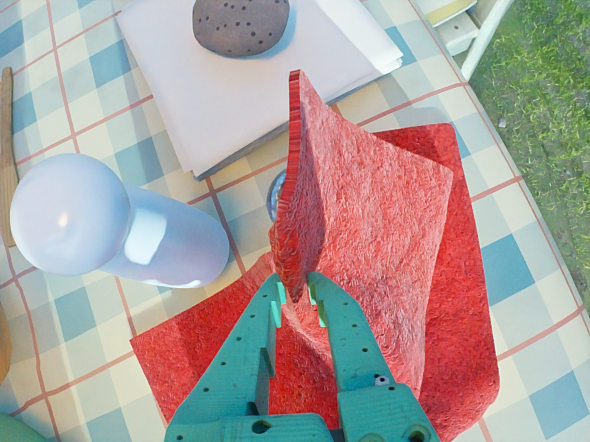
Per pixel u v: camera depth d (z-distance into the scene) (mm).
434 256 224
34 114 307
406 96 270
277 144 276
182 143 267
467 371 223
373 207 186
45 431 255
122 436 249
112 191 131
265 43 250
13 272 282
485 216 249
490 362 221
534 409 222
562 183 968
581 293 910
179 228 185
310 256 147
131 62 305
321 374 226
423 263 214
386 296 181
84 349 264
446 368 227
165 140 287
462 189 250
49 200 120
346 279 166
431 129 260
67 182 122
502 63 1048
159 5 293
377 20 285
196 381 248
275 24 245
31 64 319
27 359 267
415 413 82
